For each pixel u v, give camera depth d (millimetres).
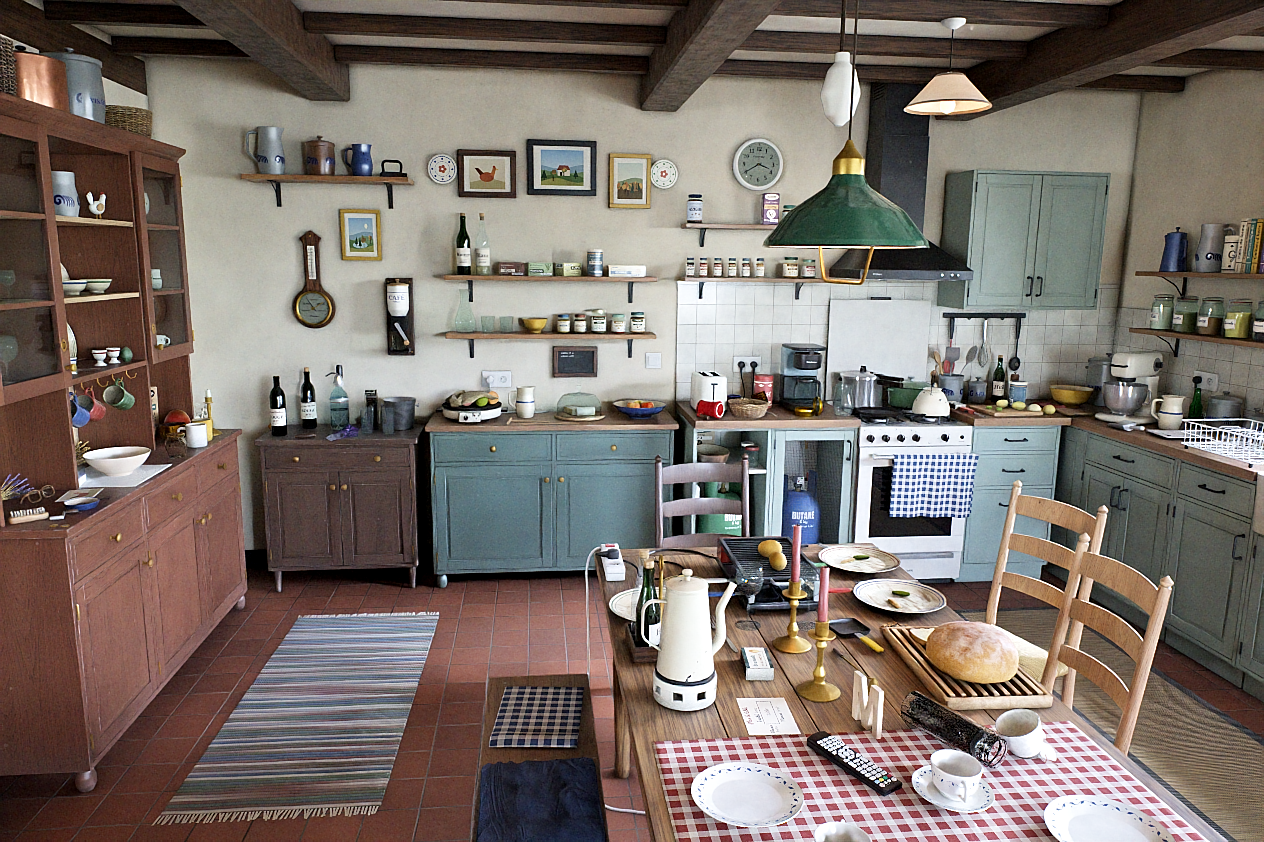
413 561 4534
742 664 2065
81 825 2641
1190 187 4561
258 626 4073
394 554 4504
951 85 3274
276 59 3524
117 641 2966
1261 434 3638
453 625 4110
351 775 2903
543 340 4802
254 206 4515
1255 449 3617
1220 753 3096
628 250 4766
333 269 4614
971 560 4683
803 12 3239
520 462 4489
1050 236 4676
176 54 4041
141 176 3535
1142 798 1574
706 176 4741
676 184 4731
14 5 3249
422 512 4739
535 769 2110
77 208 3194
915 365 5026
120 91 4082
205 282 4555
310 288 4597
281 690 3465
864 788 1594
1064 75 3653
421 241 4638
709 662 1872
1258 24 2848
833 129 4772
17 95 2887
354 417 4763
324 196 4544
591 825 1896
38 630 2681
